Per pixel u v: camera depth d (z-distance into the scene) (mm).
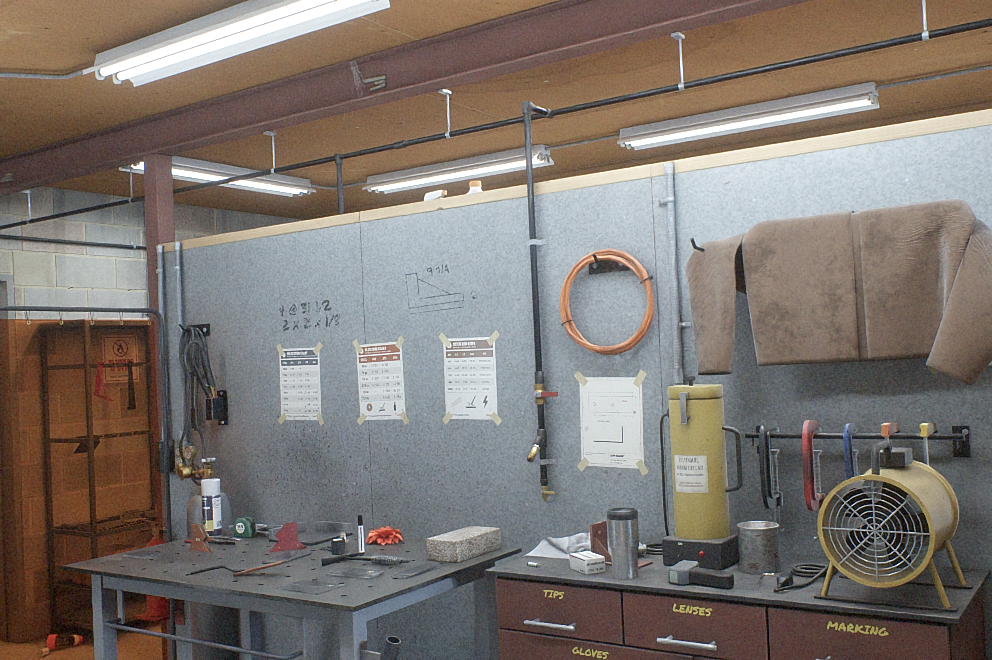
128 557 3117
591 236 3049
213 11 3065
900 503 2087
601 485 3037
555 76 3953
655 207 2926
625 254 2935
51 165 4770
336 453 3663
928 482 2241
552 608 2583
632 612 2452
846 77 4168
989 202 2422
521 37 3242
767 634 2265
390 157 5367
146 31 3217
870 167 2580
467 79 3380
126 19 3100
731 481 2801
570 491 3099
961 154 2457
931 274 2371
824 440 2653
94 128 4444
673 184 2893
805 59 2783
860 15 3383
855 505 2238
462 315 3330
